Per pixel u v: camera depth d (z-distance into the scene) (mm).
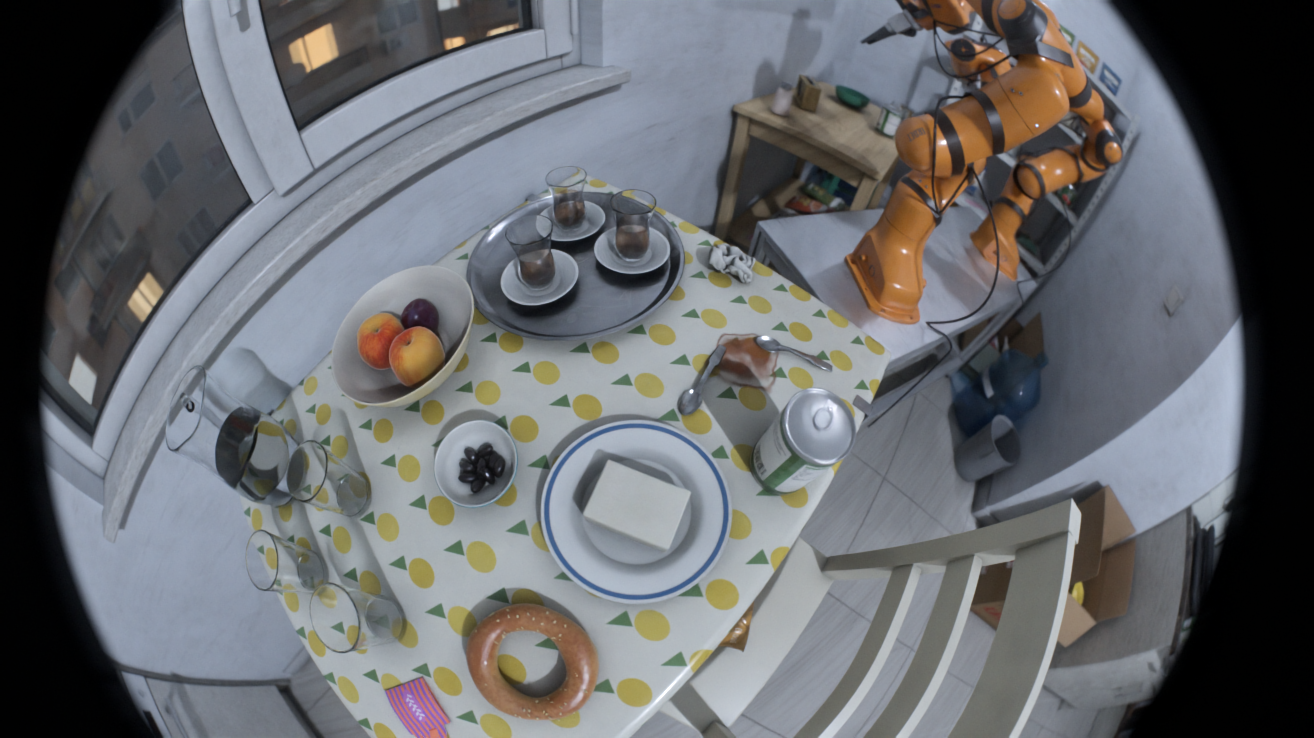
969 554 299
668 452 406
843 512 1110
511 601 333
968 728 139
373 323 407
